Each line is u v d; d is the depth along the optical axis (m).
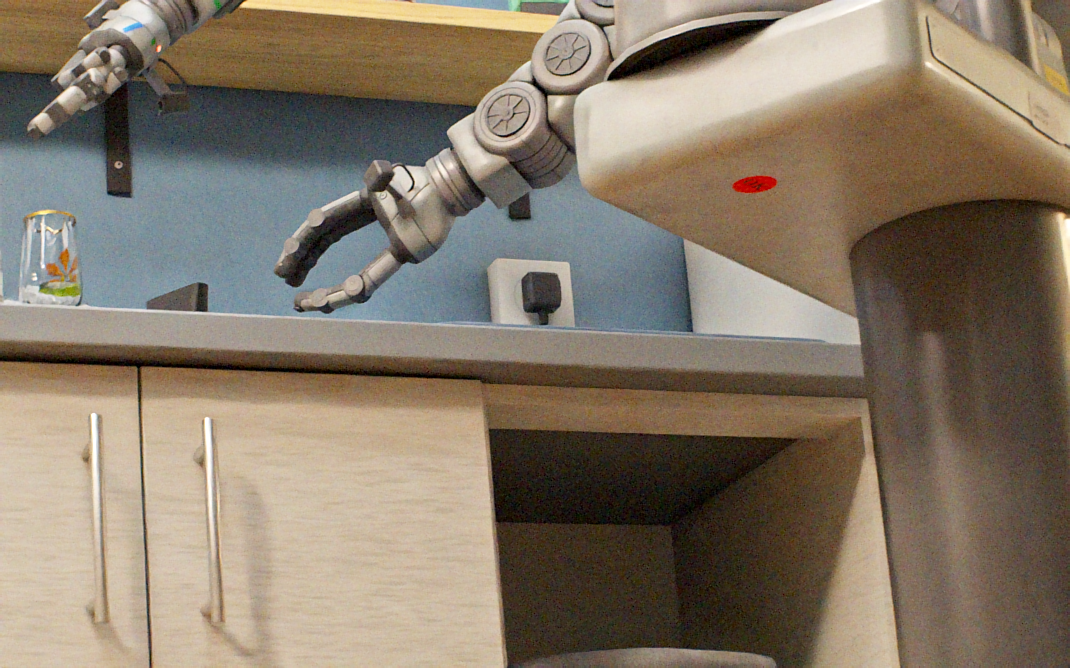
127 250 2.763
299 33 2.753
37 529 2.141
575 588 2.794
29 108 2.776
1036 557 1.781
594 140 1.797
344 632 2.206
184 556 2.178
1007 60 1.798
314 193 2.861
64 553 2.143
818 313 2.690
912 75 1.674
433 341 2.289
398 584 2.237
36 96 2.783
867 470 2.460
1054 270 1.859
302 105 2.891
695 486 2.722
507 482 2.651
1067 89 2.198
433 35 2.784
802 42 1.718
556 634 2.769
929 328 1.848
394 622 2.225
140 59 2.373
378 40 2.785
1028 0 1.959
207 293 2.506
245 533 2.204
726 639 2.718
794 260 1.946
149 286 2.759
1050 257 1.861
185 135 2.830
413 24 2.756
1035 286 1.847
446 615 2.243
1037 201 1.872
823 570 2.531
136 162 2.799
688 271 2.983
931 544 1.813
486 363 2.302
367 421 2.276
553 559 2.796
